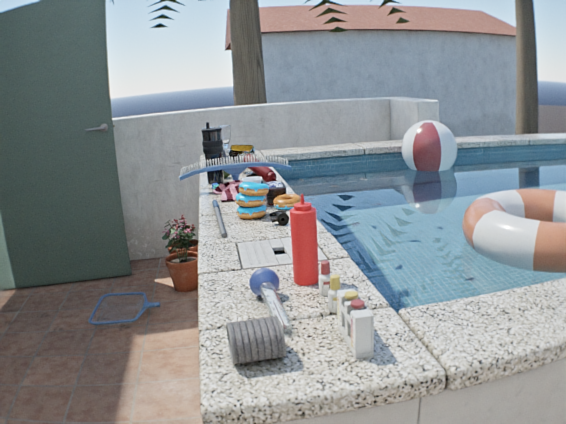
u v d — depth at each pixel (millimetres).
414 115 3389
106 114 3204
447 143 2719
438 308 946
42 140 3122
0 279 3233
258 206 1683
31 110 3055
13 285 3270
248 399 706
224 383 749
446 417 780
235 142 3732
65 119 3136
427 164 2750
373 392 721
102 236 3377
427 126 2753
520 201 1651
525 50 6603
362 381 733
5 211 3148
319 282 1041
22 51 2939
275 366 791
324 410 714
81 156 3220
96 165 3261
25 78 2991
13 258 3232
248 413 696
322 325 917
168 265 3119
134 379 2199
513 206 1630
